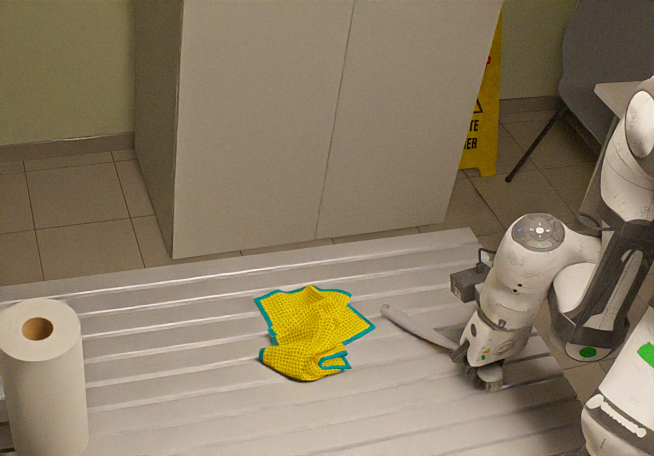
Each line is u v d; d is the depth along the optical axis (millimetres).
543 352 1591
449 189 3058
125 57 3008
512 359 1570
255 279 1631
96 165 3152
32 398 1179
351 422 1422
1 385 1375
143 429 1365
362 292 1643
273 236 2922
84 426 1287
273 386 1455
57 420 1219
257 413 1410
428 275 1701
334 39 2514
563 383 1542
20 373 1149
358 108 2702
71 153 3164
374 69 2628
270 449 1363
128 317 1520
